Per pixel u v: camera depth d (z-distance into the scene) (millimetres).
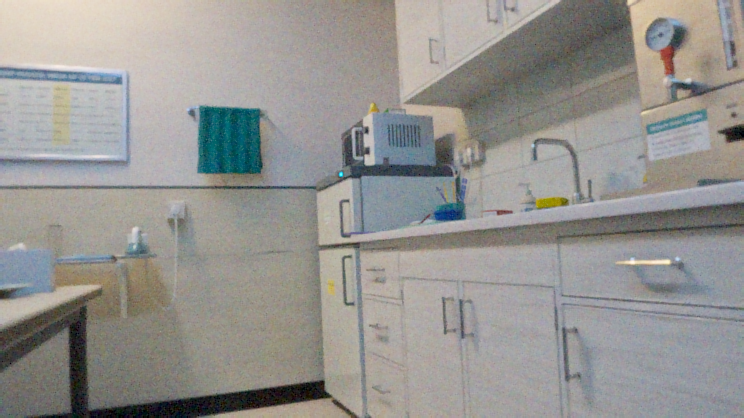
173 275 2542
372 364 2104
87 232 2410
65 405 2303
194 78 2669
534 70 1981
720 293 771
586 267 1030
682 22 1070
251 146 2675
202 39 2703
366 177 2318
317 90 2927
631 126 1572
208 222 2631
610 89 1645
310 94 2908
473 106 2385
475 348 1405
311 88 2914
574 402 1061
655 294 880
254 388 2639
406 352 1807
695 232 809
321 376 2781
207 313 2587
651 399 886
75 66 2453
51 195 2364
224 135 2627
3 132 2300
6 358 555
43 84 2382
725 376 762
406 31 2309
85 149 2430
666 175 1117
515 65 1917
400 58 2370
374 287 2073
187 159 2619
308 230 2830
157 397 2459
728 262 759
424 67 2157
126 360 2422
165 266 2531
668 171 1113
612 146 1643
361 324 2244
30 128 2345
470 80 2072
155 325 2487
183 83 2646
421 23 2175
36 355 2278
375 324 2044
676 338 842
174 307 2529
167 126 2596
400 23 2365
